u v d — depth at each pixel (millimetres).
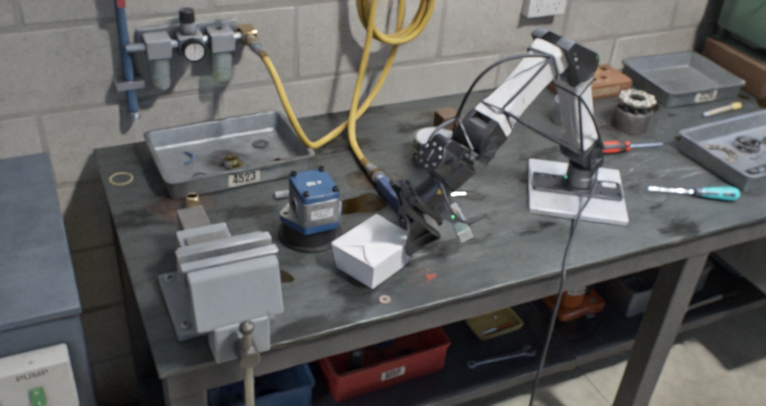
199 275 1188
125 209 1633
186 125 1836
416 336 2354
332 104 2044
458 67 2148
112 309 2119
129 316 2032
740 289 2643
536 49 1440
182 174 1749
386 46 2014
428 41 2060
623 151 1969
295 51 1916
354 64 2005
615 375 2560
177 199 1675
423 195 1446
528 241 1632
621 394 2087
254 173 1722
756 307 2619
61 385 1361
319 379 2193
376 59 2024
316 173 1545
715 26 2483
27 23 1621
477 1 2054
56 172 1831
